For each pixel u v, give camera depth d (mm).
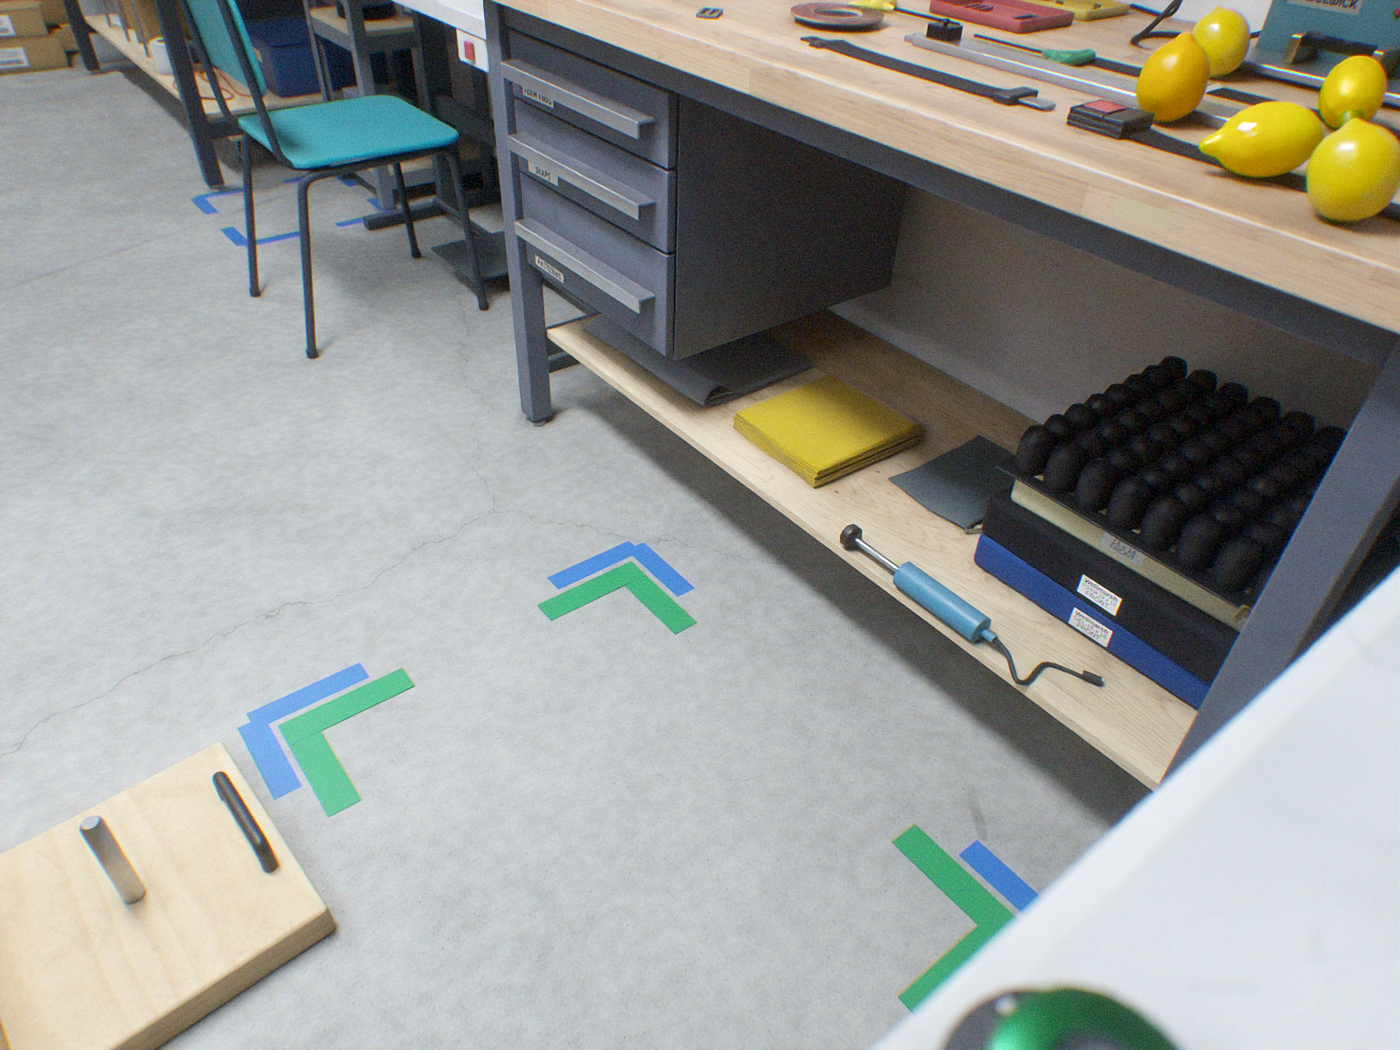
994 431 1749
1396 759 339
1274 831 314
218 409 2134
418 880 1263
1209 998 270
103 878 1192
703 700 1522
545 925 1221
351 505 1881
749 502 1933
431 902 1240
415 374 2282
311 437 2060
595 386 2268
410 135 2260
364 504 1885
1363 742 344
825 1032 1129
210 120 3073
